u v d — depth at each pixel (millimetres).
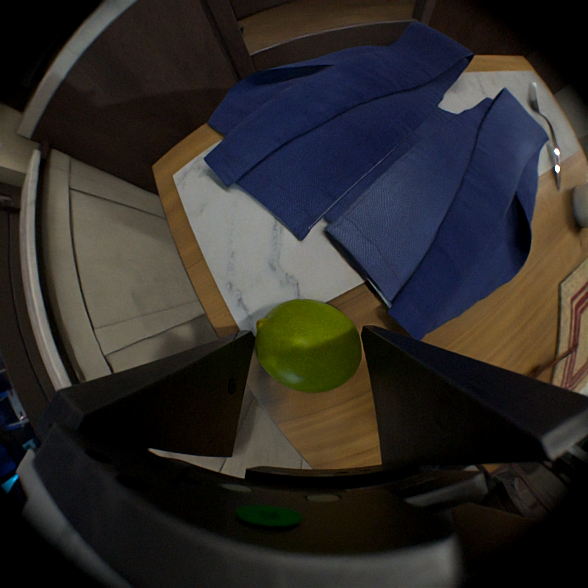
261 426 649
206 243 145
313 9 599
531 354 107
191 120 444
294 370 82
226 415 65
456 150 101
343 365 85
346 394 144
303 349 82
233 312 147
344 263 133
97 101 184
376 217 117
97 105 192
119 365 290
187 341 554
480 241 101
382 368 66
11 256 124
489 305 117
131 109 272
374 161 116
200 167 140
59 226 219
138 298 432
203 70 279
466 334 124
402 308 119
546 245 93
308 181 124
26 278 137
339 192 122
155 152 483
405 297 119
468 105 91
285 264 138
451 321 126
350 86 102
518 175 77
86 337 234
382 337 68
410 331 118
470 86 84
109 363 268
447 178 107
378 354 72
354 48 99
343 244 123
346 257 132
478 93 83
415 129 107
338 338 87
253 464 464
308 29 663
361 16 557
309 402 149
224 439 59
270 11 649
